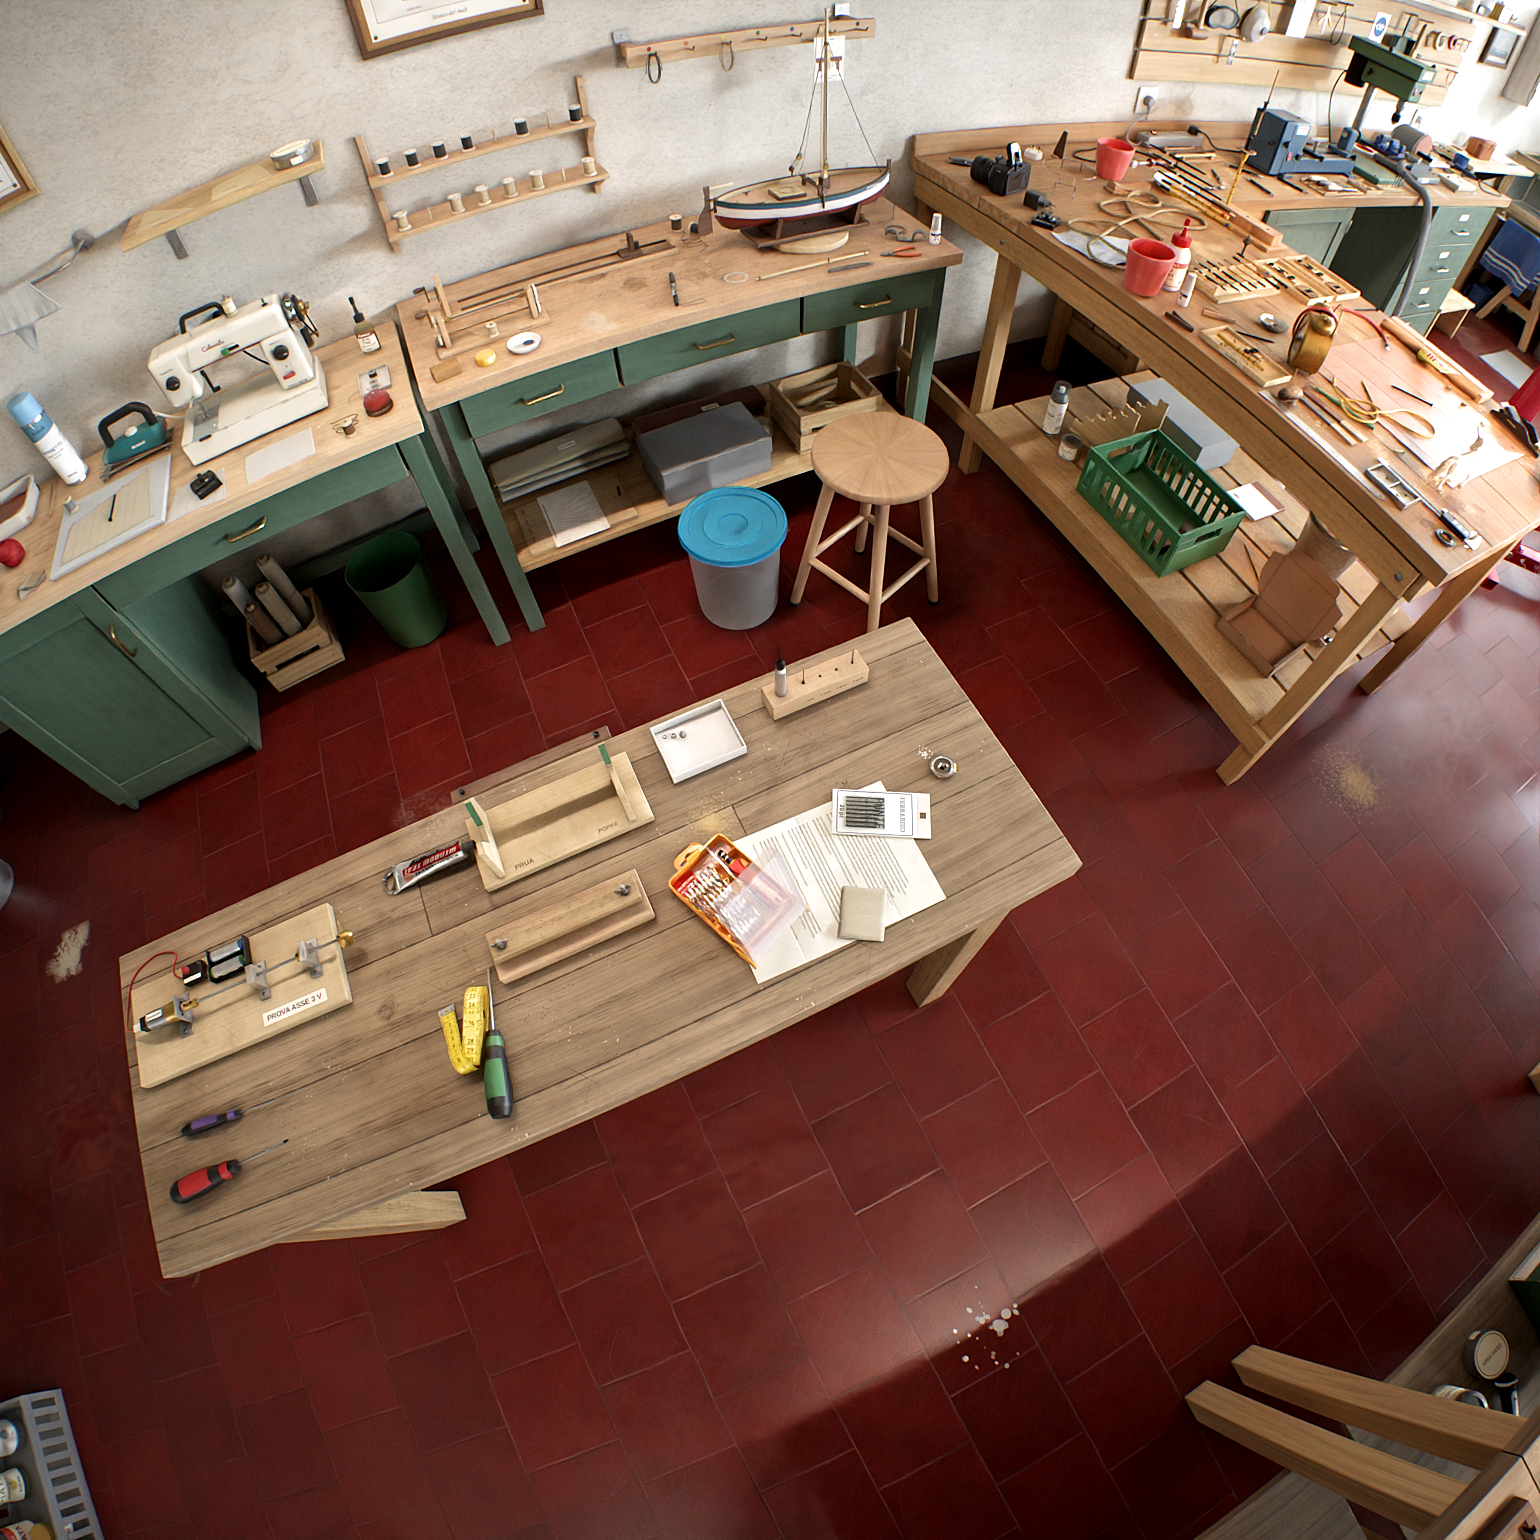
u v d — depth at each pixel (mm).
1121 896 1701
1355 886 1688
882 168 1600
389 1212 1110
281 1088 771
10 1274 1235
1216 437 1969
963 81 1694
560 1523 1101
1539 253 2701
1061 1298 1298
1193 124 2011
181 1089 764
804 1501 1129
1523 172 2430
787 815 934
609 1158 1451
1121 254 1534
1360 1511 1020
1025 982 1613
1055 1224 1369
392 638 2076
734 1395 1230
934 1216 1388
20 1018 1543
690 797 947
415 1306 1295
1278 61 1883
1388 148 1939
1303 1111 1441
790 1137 1471
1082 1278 1314
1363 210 2374
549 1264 1347
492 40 1224
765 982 836
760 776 960
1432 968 1573
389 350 1557
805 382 2131
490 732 1942
